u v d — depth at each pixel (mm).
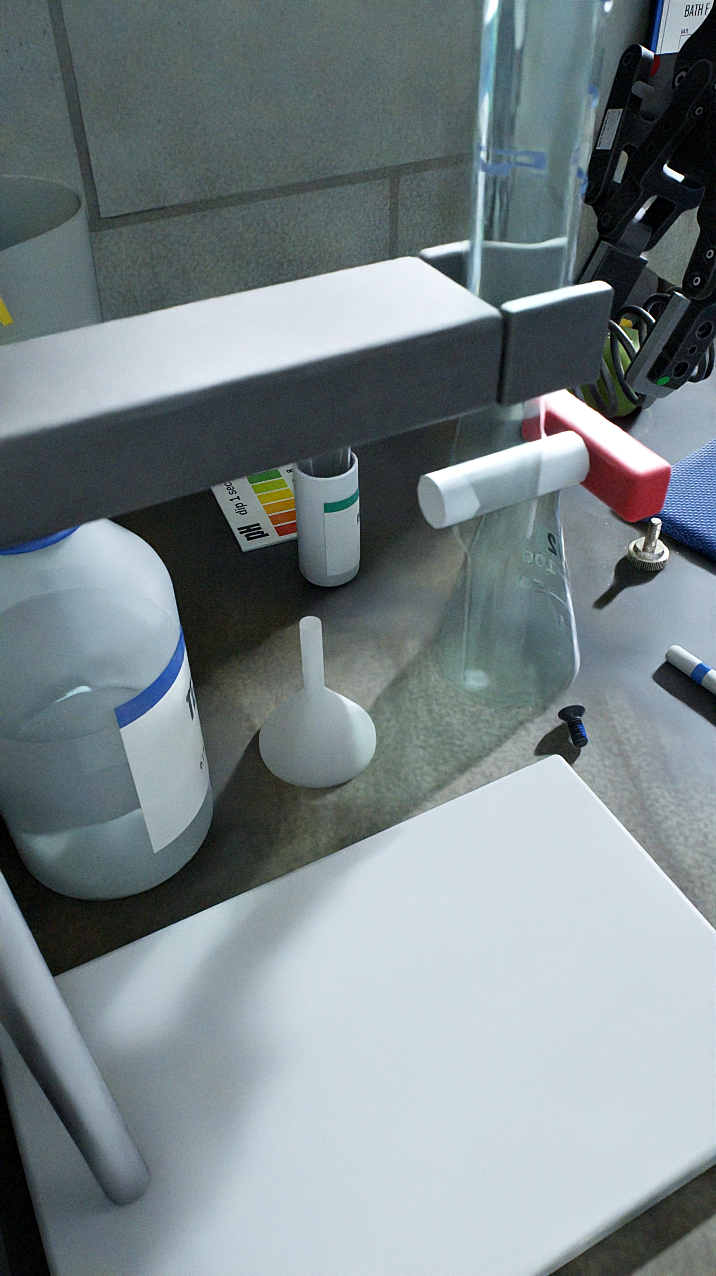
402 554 481
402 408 121
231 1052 280
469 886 321
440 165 629
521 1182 253
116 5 487
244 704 406
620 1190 252
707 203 326
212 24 514
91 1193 252
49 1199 251
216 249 593
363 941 306
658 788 370
